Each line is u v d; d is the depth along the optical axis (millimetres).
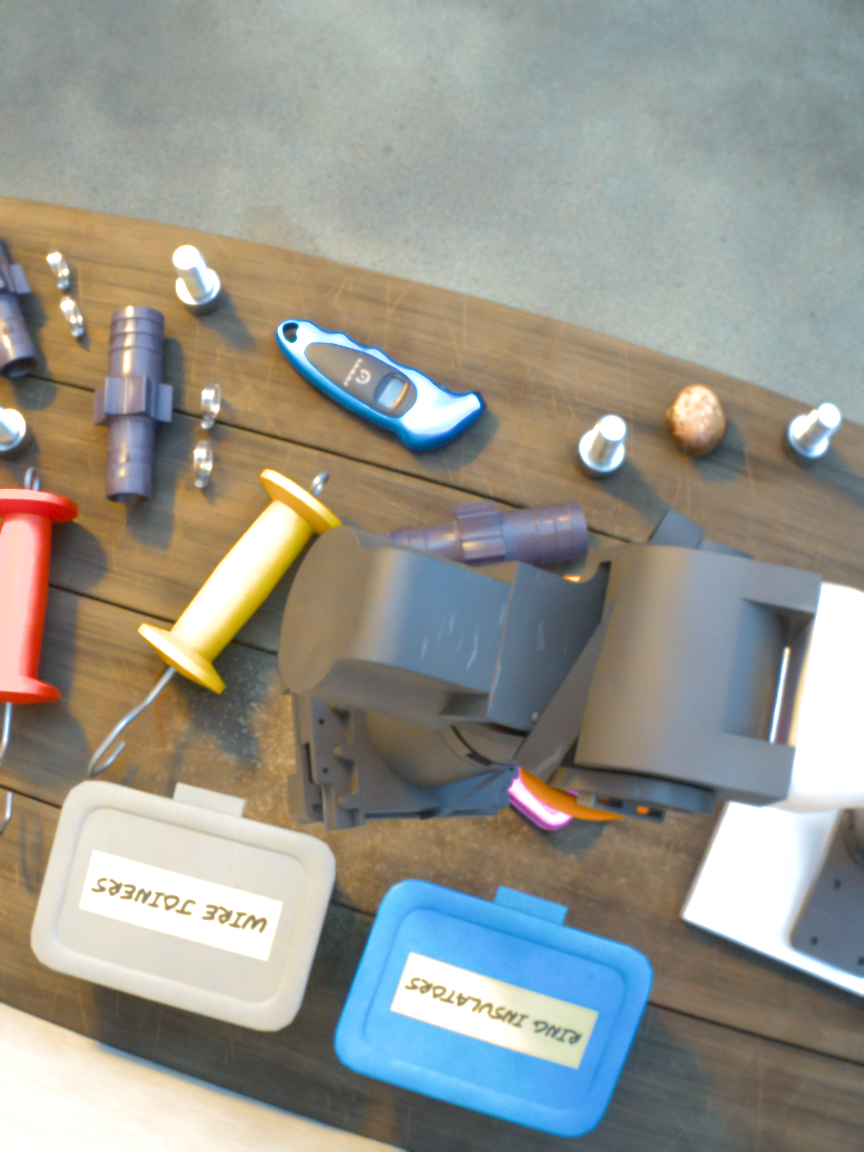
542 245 1633
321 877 681
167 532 797
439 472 767
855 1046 676
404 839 748
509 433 761
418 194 1676
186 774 778
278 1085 747
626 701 318
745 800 331
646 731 312
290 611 396
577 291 1617
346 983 746
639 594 322
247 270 806
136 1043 766
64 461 816
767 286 1563
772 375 1551
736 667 305
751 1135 684
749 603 306
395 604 339
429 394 750
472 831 741
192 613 738
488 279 1643
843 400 1527
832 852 671
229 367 801
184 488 798
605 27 1647
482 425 765
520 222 1643
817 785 293
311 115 1721
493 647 349
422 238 1668
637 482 742
